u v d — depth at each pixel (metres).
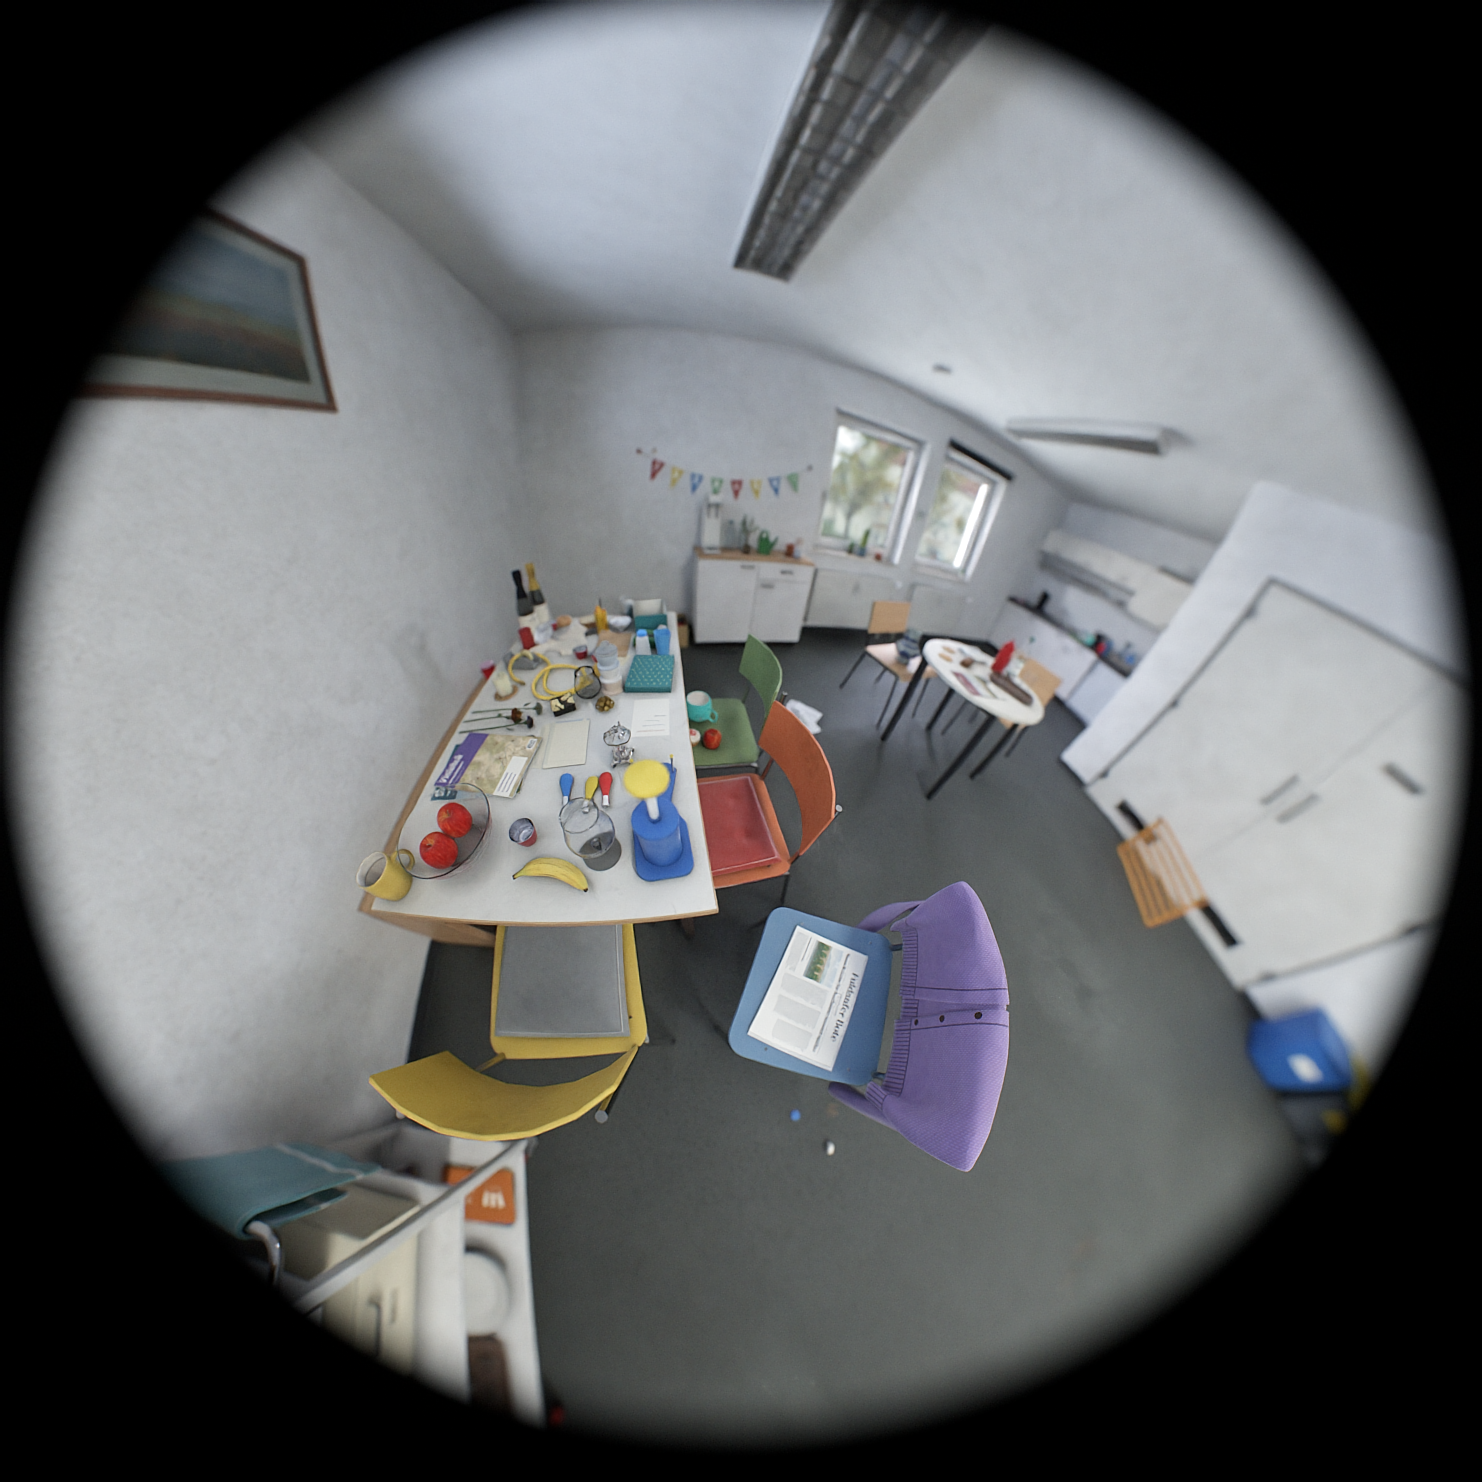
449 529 1.007
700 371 1.477
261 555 0.257
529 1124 0.182
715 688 2.276
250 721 0.271
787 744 0.933
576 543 2.163
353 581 0.554
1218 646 0.730
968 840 1.412
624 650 1.176
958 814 1.552
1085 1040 0.539
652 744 0.816
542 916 0.445
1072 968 0.793
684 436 1.797
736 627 2.604
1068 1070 0.476
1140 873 1.043
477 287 0.532
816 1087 0.616
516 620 1.831
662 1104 0.554
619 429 1.657
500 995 0.459
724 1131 0.504
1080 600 2.696
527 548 1.903
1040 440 1.407
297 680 0.397
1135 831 1.264
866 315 0.890
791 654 2.802
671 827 0.480
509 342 0.978
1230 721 0.688
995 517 2.587
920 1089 0.295
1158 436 0.594
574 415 1.500
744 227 0.421
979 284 0.458
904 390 1.669
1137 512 1.597
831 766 1.789
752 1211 0.314
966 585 3.209
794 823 1.473
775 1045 0.487
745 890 1.194
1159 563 1.625
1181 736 0.992
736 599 2.425
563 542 2.125
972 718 2.252
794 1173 0.402
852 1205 0.310
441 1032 0.540
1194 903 0.616
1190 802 0.906
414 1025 0.496
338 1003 0.307
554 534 2.058
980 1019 0.311
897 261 0.493
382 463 0.547
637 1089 0.580
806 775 0.854
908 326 0.881
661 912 0.494
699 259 0.628
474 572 1.273
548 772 0.699
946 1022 0.358
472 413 0.928
